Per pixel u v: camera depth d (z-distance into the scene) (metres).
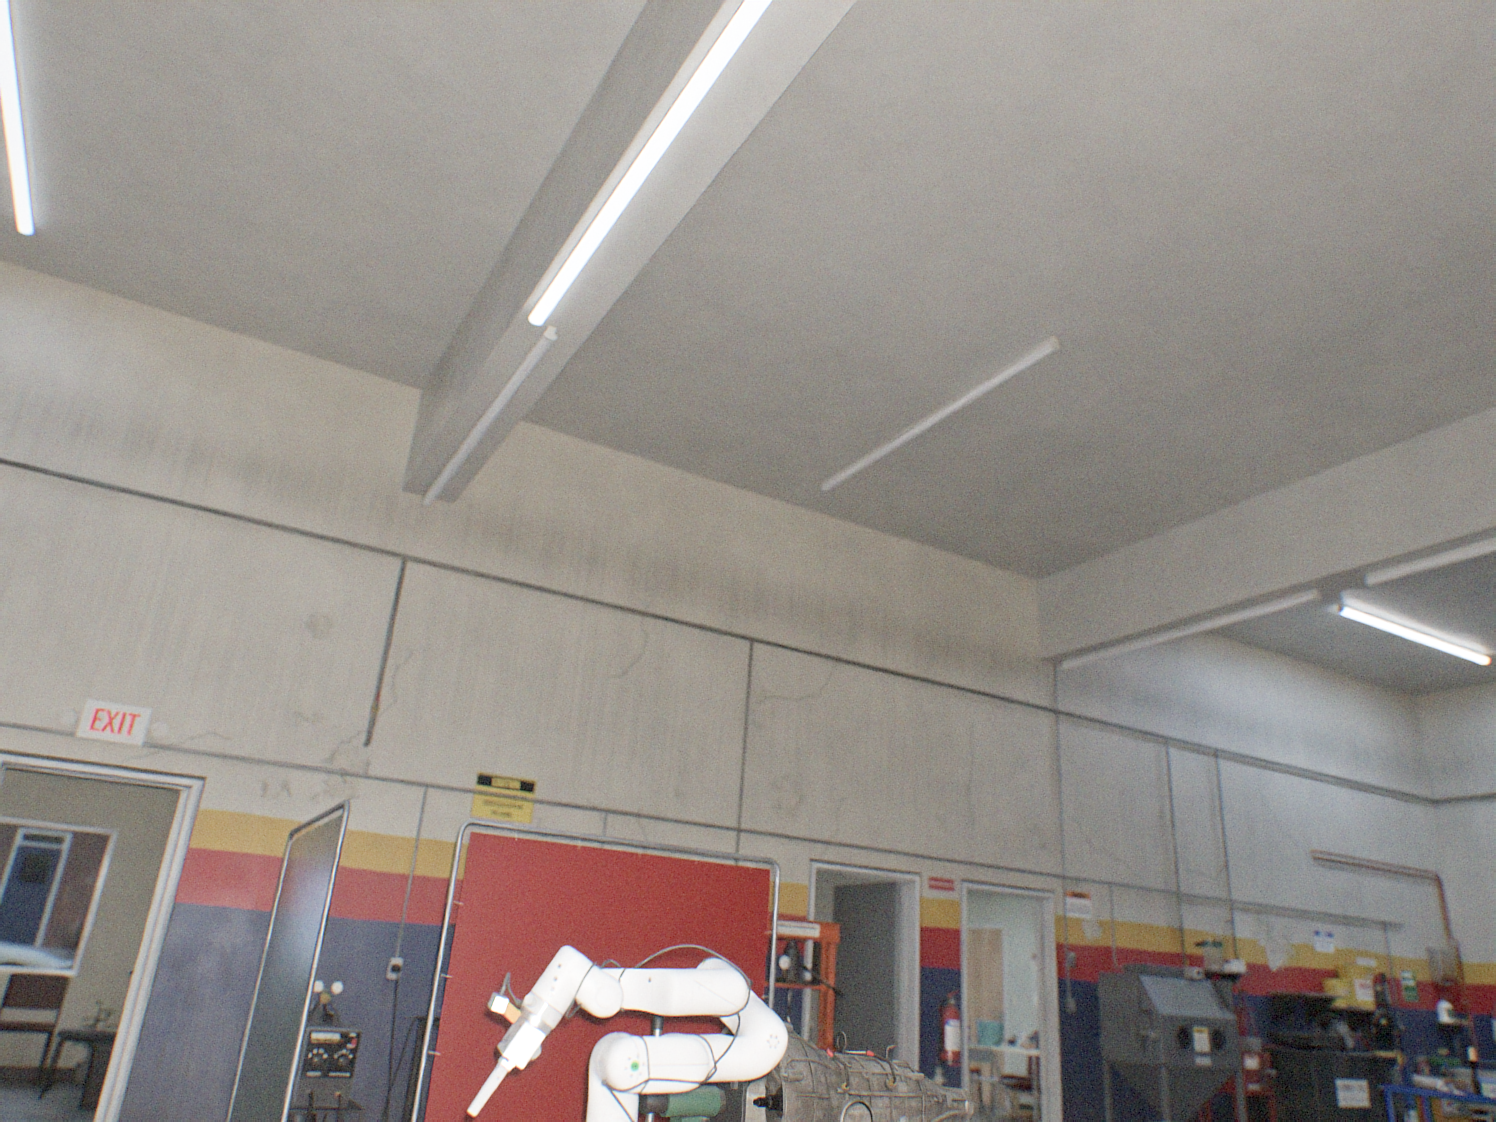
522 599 7.186
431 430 6.460
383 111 4.875
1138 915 9.200
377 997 6.041
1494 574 8.953
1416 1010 10.751
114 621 5.926
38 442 5.995
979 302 5.917
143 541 6.118
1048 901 8.777
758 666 7.981
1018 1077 11.672
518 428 7.547
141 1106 5.360
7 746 5.514
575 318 4.983
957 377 6.653
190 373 6.522
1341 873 10.785
